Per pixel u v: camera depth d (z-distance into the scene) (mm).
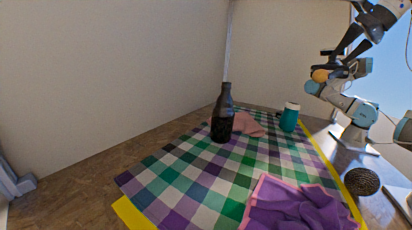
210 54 711
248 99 966
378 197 112
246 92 961
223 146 351
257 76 884
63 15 125
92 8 167
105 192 159
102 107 250
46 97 137
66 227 82
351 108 282
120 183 185
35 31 94
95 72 218
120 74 276
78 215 105
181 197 181
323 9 510
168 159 276
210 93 832
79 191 142
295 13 616
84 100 208
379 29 103
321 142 374
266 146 356
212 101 895
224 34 843
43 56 119
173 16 380
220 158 296
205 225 137
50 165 147
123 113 308
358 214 103
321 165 251
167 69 430
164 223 133
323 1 491
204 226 136
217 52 797
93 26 183
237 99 1015
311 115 736
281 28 698
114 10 209
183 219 143
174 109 520
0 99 66
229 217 150
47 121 143
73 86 181
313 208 122
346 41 160
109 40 226
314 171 233
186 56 512
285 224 115
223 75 994
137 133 365
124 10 230
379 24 95
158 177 218
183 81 535
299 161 277
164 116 471
